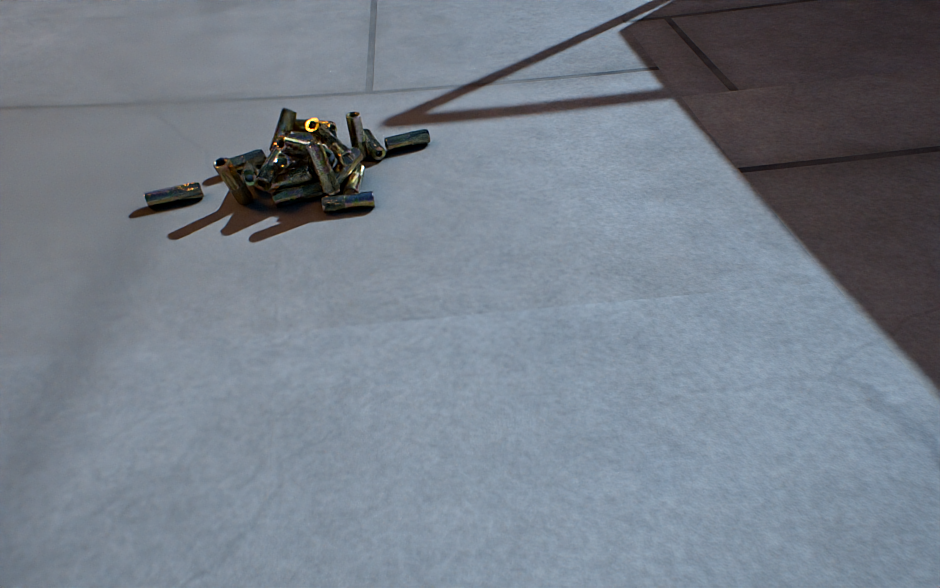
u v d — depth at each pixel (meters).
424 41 0.980
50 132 0.781
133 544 0.381
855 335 0.481
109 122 0.799
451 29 1.013
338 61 0.932
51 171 0.712
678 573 0.353
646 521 0.375
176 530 0.385
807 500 0.383
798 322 0.493
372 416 0.441
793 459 0.404
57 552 0.380
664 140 0.717
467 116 0.786
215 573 0.364
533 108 0.795
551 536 0.370
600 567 0.356
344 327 0.510
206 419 0.446
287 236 0.608
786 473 0.396
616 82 0.838
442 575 0.356
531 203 0.635
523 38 0.971
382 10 1.091
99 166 0.719
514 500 0.388
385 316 0.517
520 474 0.401
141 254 0.594
